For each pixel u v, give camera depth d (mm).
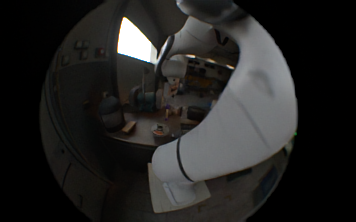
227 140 58
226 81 8321
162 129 572
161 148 172
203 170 92
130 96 780
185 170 114
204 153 89
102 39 403
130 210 438
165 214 474
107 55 589
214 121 80
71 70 224
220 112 71
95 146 646
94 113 653
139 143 521
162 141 559
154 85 3650
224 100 67
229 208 340
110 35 477
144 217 389
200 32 105
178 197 247
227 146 58
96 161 610
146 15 850
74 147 329
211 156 78
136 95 868
